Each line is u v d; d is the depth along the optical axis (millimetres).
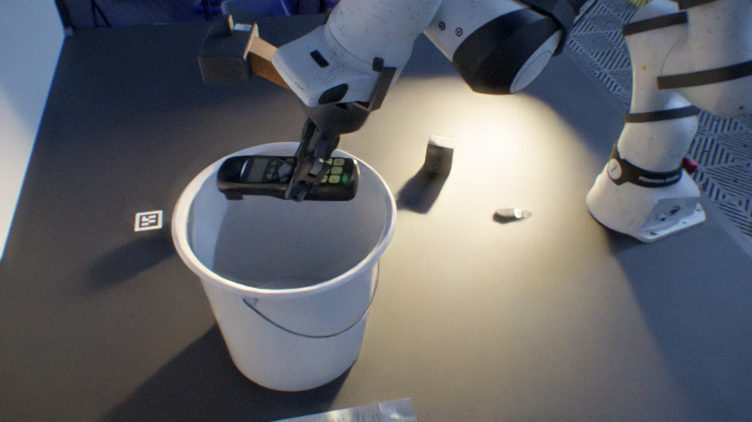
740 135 2716
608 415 849
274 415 827
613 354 923
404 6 512
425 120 1354
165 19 3278
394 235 1088
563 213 1150
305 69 547
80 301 951
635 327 962
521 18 535
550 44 557
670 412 857
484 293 999
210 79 591
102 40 1550
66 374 858
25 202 1107
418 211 1136
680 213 1129
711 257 1083
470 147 1289
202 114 1333
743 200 2389
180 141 1259
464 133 1325
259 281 978
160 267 1009
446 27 567
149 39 1565
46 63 1380
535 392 870
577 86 1489
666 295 1013
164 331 918
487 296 995
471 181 1207
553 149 1296
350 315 765
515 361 906
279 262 977
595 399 866
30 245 1032
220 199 830
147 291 971
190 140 1263
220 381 861
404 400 851
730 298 1015
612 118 1393
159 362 879
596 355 921
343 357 838
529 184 1208
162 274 998
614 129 1361
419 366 893
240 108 1356
